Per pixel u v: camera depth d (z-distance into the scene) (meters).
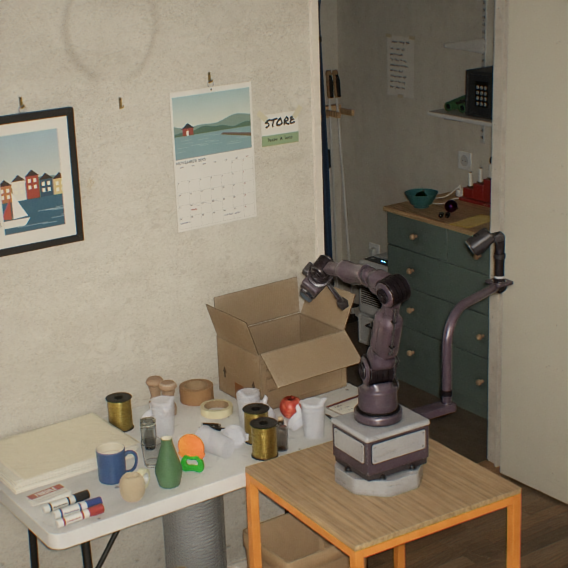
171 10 3.767
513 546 3.352
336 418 3.352
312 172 4.205
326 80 6.591
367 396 3.288
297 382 3.966
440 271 5.618
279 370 3.846
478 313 5.461
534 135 4.550
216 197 4.000
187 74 3.848
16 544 3.887
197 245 4.011
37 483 3.484
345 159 6.782
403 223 5.770
